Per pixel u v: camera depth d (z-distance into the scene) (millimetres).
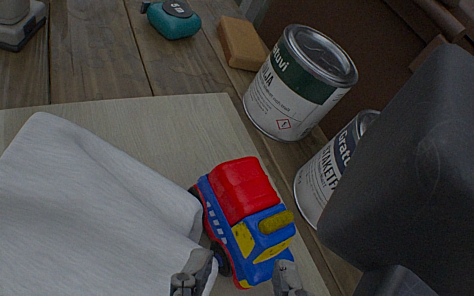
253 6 1333
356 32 503
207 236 262
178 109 337
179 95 351
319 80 301
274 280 158
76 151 205
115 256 191
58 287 176
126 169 249
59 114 266
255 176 225
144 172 249
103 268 191
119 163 251
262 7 1770
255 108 368
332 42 358
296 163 371
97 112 288
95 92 304
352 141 265
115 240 186
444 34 321
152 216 207
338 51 355
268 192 221
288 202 329
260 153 355
